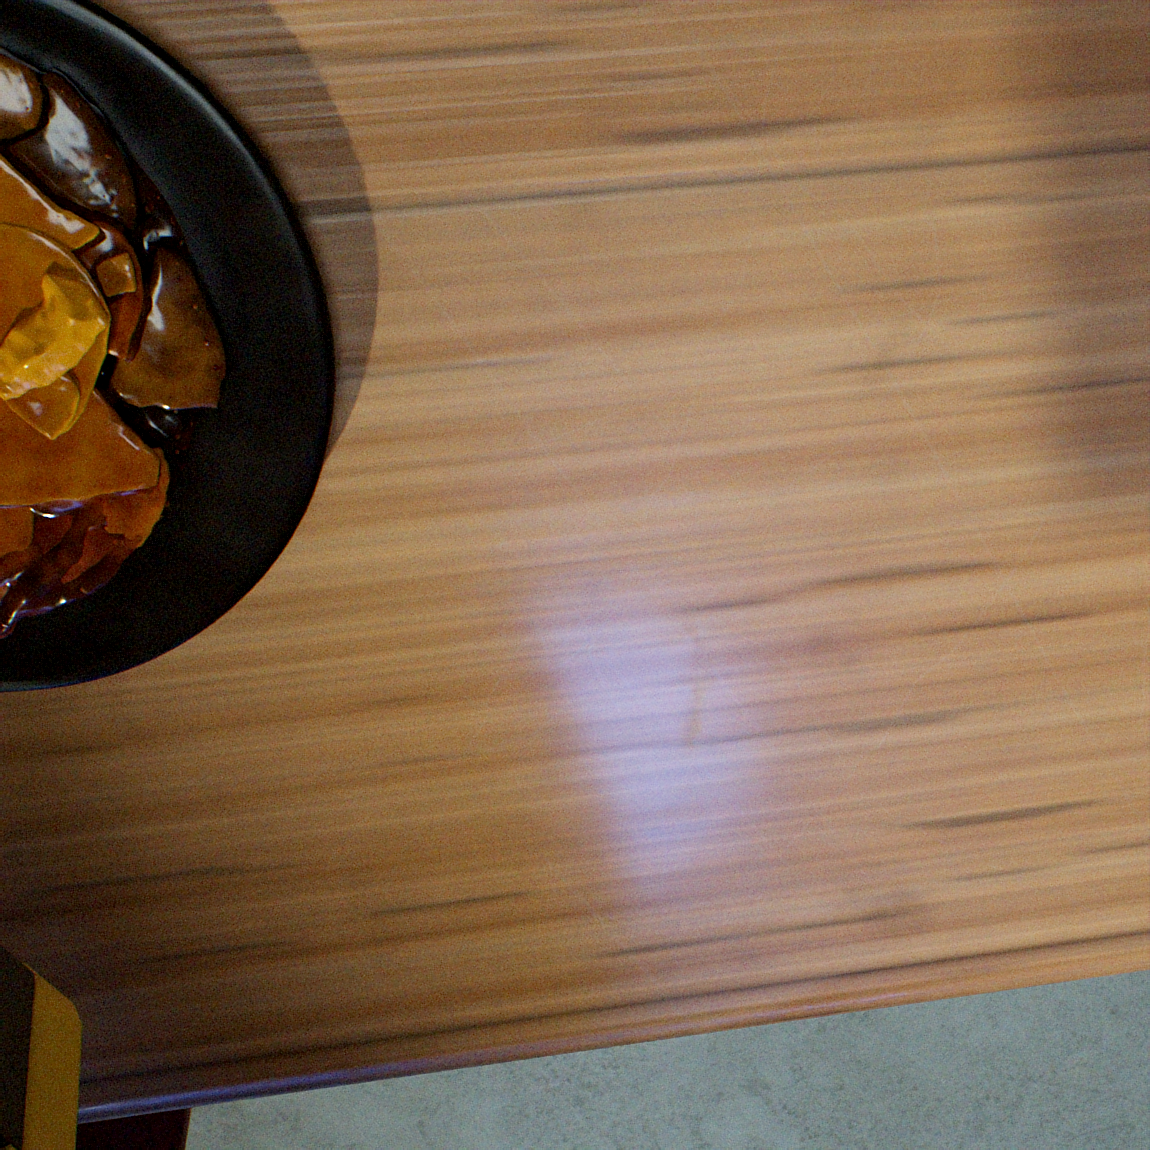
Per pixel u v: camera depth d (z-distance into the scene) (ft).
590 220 0.627
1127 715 0.741
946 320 0.663
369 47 0.594
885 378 0.668
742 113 0.622
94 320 0.573
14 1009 0.460
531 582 0.675
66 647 0.637
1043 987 4.337
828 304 0.653
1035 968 0.783
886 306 0.657
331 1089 4.109
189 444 0.617
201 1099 0.739
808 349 0.658
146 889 0.697
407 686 0.682
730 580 0.688
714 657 0.699
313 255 0.601
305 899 0.710
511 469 0.657
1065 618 0.719
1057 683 0.729
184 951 0.710
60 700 0.662
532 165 0.617
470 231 0.622
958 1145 4.479
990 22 0.624
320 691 0.677
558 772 0.707
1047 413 0.684
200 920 0.706
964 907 0.764
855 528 0.689
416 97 0.602
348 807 0.698
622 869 0.729
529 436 0.653
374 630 0.672
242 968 0.717
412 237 0.619
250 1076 0.737
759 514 0.680
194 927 0.706
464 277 0.628
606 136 0.617
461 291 0.629
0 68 0.552
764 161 0.630
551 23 0.600
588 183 0.622
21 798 0.674
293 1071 0.739
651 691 0.700
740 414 0.663
